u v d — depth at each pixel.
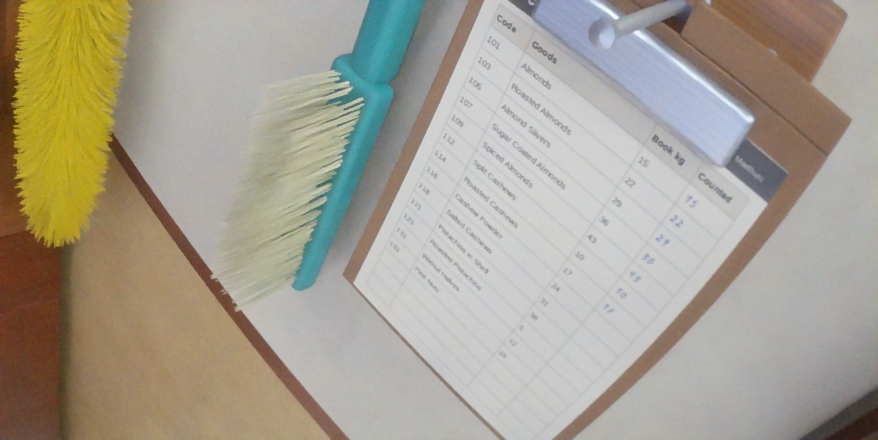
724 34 0.227
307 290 0.490
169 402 0.722
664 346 0.250
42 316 0.881
